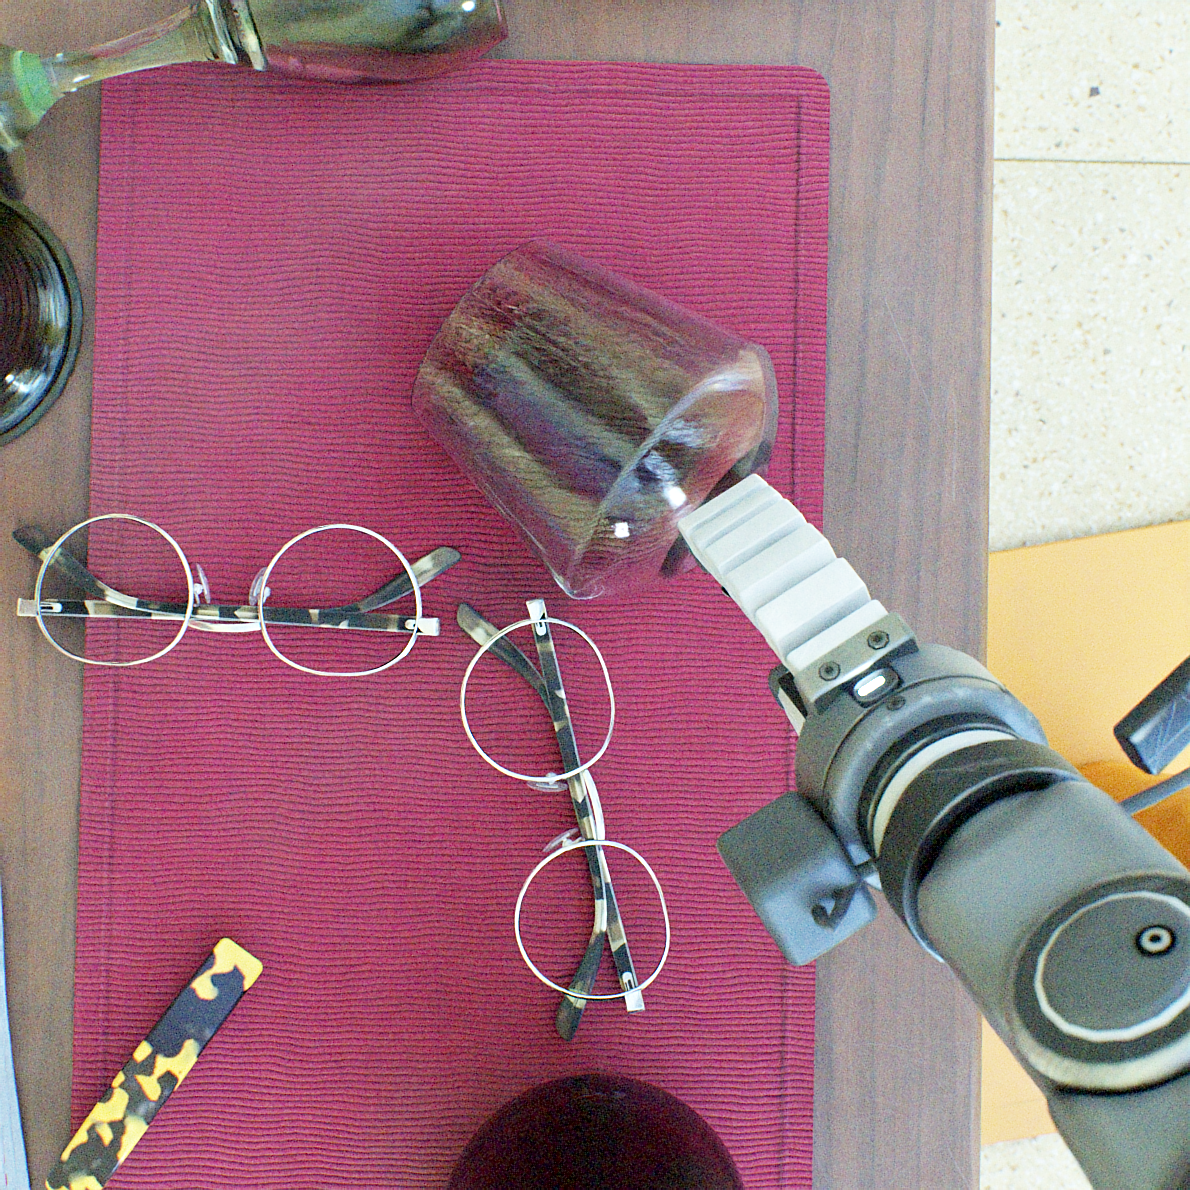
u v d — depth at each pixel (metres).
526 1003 0.608
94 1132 0.585
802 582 0.410
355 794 0.611
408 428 0.615
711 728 0.612
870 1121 0.610
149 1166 0.606
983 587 0.617
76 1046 0.608
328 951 0.609
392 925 0.609
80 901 0.609
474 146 0.618
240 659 0.612
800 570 0.418
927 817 0.357
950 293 0.619
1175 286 1.485
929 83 0.622
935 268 0.620
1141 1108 0.284
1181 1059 0.285
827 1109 0.610
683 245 0.617
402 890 0.609
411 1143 0.607
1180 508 1.479
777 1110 0.607
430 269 0.617
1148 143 1.490
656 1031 0.608
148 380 0.615
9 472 0.617
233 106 0.618
